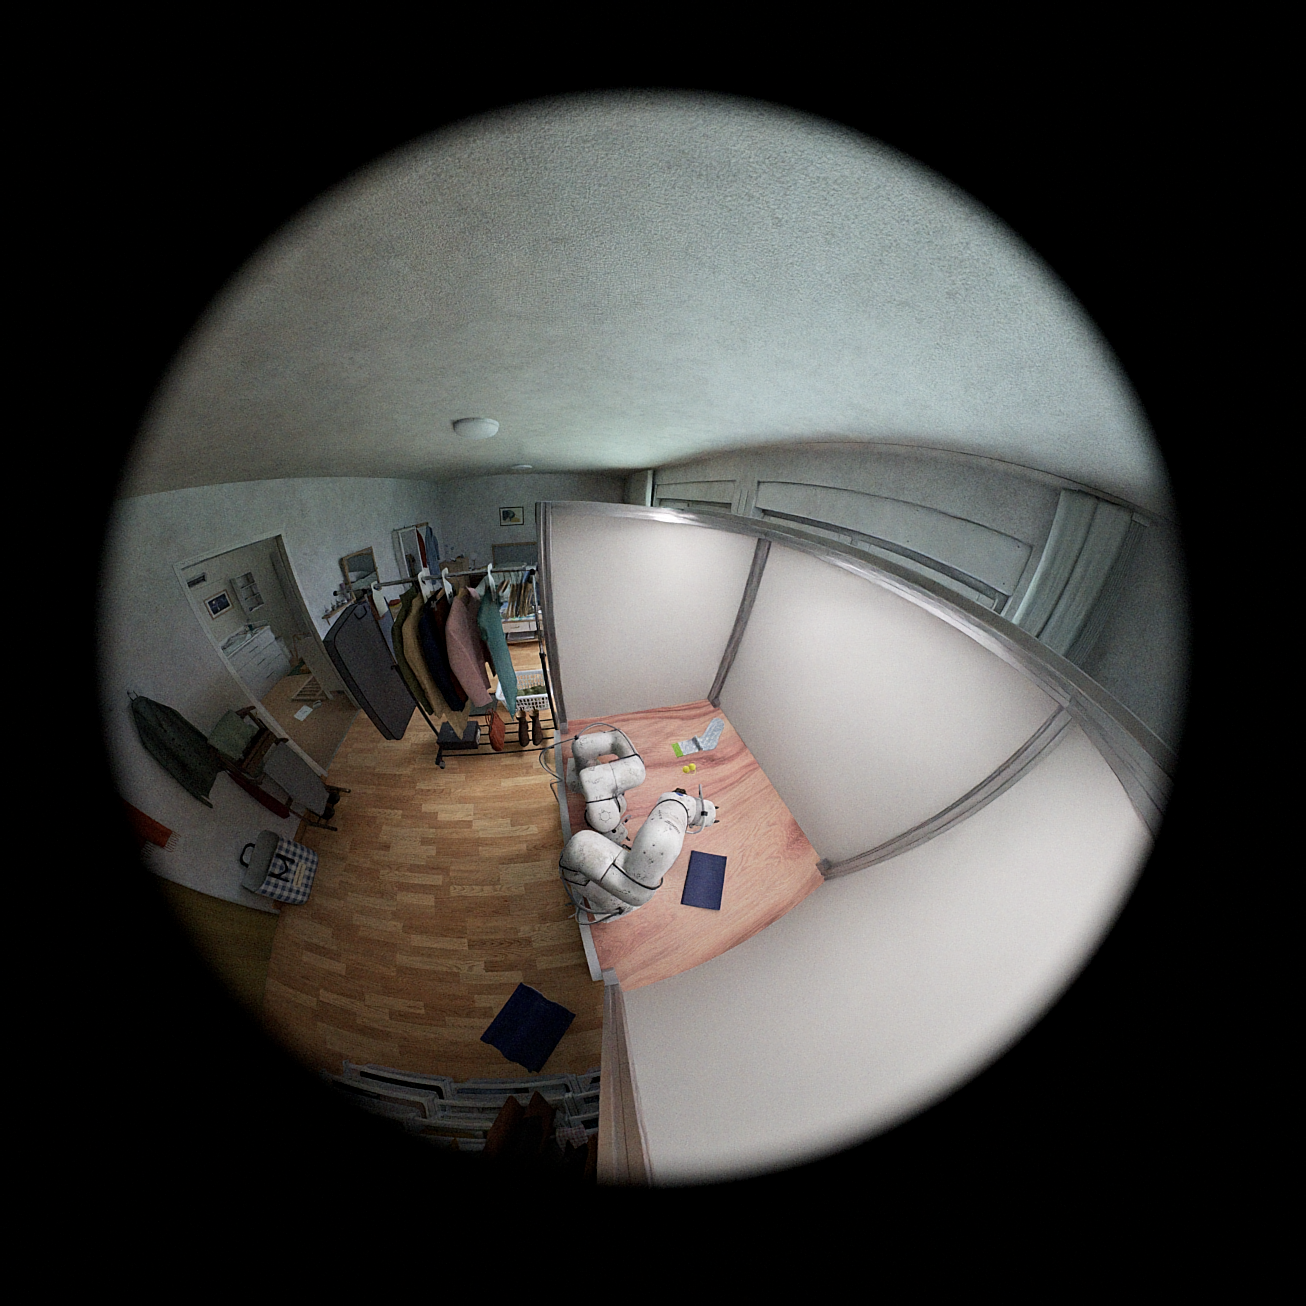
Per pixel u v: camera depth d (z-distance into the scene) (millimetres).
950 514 419
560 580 715
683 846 631
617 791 501
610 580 768
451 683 1103
